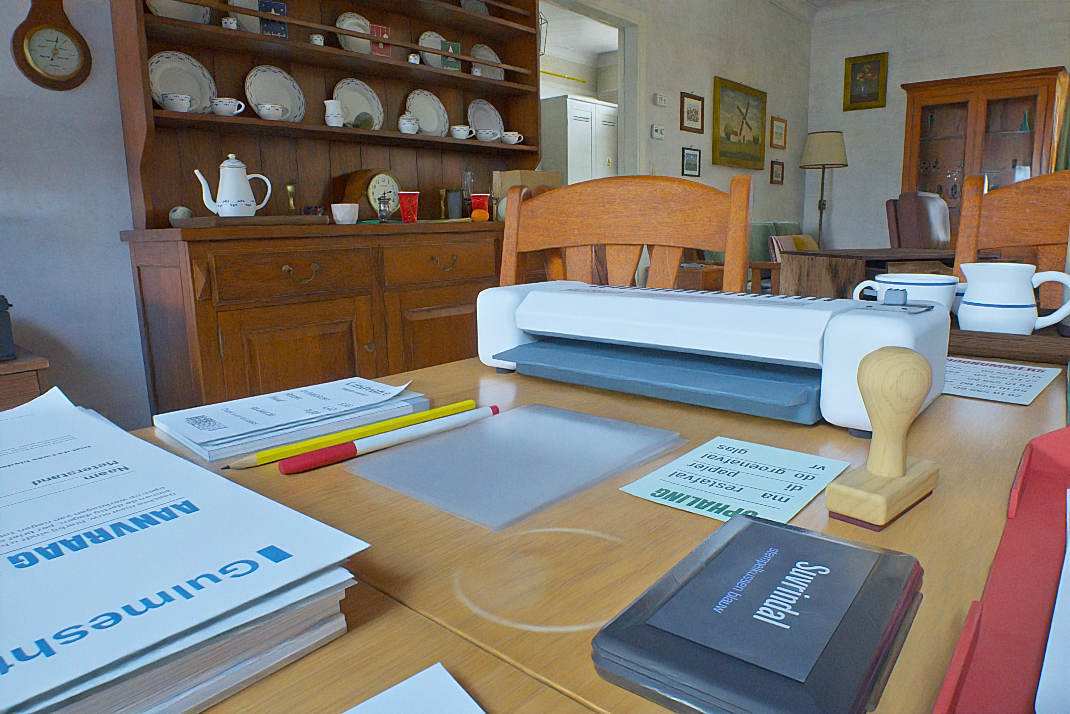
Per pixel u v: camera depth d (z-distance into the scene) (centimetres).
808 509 29.6
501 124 324.4
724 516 28.9
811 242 561.5
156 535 21.6
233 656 18.1
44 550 20.6
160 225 219.5
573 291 55.0
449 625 21.5
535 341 57.6
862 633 18.2
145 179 205.3
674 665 17.3
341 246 217.5
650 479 33.3
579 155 706.6
